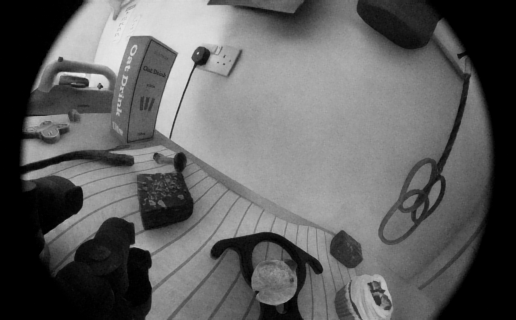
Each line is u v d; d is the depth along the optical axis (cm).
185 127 34.3
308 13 18.1
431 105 15.0
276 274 7.1
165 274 6.2
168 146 22.9
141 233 7.6
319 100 24.7
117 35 31.0
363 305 5.4
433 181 14.6
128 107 13.0
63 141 6.3
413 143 19.9
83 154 7.4
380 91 19.8
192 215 12.7
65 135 7.0
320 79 23.2
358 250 14.3
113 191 8.6
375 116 21.9
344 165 26.9
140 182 9.0
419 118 17.6
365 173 25.9
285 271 7.1
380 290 6.1
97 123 14.2
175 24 25.3
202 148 34.6
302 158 29.0
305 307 7.4
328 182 28.9
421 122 17.6
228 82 28.1
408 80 16.1
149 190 8.9
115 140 14.6
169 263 7.1
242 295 7.4
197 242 10.2
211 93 29.8
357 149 25.1
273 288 6.4
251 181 33.6
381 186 25.3
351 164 26.3
